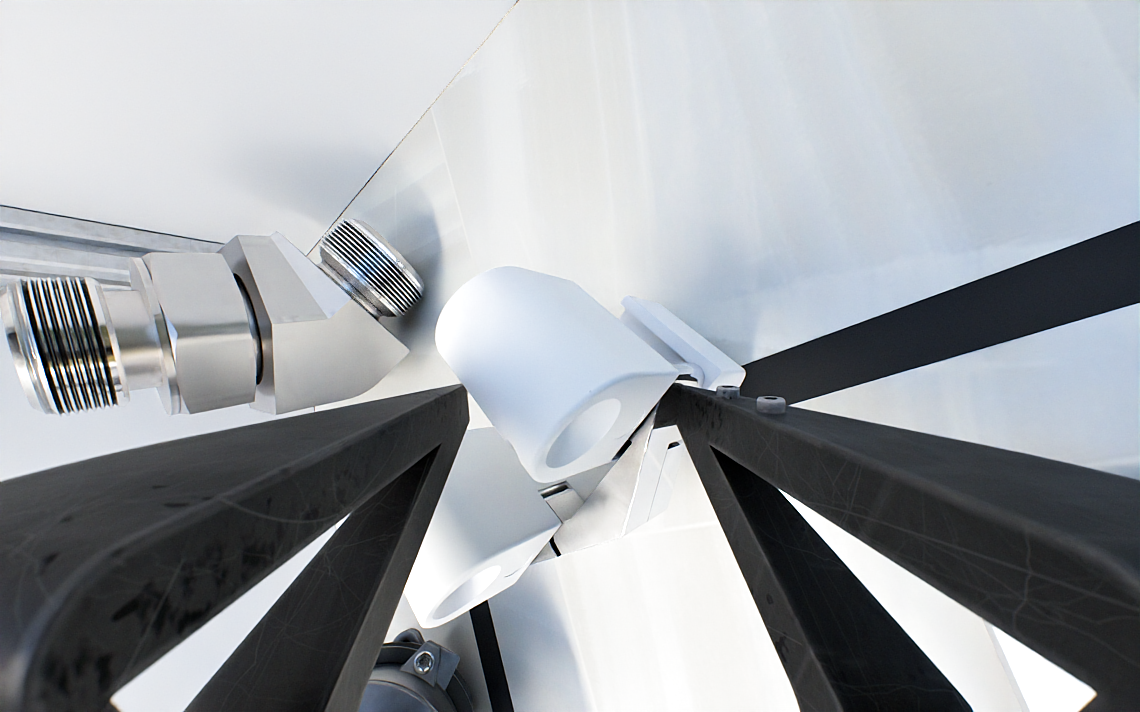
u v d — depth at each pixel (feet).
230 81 0.614
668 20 0.489
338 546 0.220
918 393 0.364
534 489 0.367
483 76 0.669
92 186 0.708
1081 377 0.310
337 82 0.660
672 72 0.487
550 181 0.595
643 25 0.507
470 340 0.255
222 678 0.175
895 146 0.370
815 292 0.408
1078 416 0.311
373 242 0.639
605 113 0.541
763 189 0.433
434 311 0.755
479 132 0.678
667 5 0.489
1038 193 0.321
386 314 0.703
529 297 0.260
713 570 0.472
